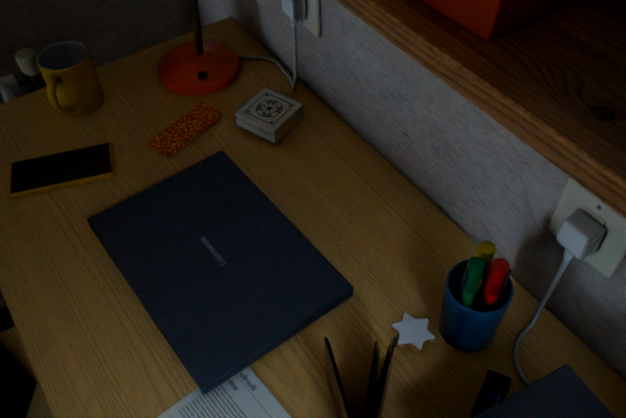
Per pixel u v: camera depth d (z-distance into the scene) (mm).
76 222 855
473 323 656
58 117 1000
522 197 691
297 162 916
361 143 937
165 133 945
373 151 925
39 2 1153
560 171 622
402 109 818
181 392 690
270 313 726
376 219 841
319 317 738
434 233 822
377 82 840
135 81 1053
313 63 976
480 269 614
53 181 894
